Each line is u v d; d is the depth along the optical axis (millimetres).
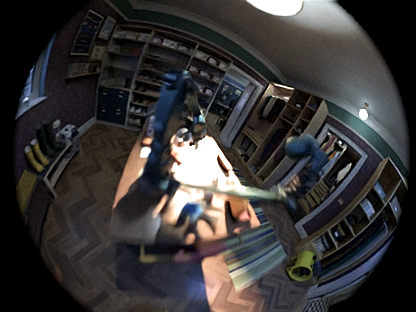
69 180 708
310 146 183
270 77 2502
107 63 1197
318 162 182
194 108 384
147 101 1971
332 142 2127
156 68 1731
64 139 663
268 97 2622
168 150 365
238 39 1689
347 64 450
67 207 512
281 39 1047
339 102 1296
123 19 680
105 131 1688
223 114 7765
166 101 268
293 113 2327
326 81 1213
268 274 895
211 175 715
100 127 1683
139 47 1353
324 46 548
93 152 1226
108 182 1084
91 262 340
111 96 1547
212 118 6095
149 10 811
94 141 1371
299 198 2773
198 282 686
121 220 283
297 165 2213
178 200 471
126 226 278
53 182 451
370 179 646
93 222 647
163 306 349
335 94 1285
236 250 1132
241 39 1663
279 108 2471
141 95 2035
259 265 1003
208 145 1036
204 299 529
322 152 172
